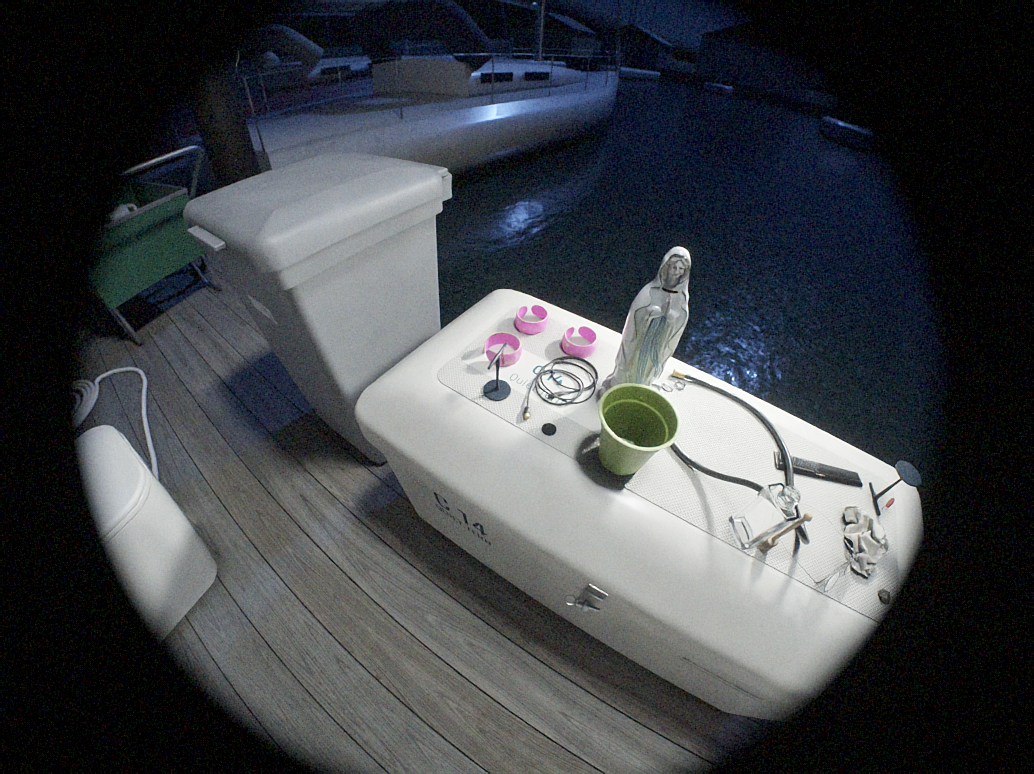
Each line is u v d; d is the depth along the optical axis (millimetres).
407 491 928
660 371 568
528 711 758
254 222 568
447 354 723
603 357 734
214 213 620
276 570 953
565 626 907
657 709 755
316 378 886
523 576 807
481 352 728
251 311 892
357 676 788
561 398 640
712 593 444
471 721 737
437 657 839
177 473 1132
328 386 862
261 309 798
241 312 1807
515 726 733
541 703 772
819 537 473
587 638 885
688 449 587
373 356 916
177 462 1163
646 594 474
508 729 728
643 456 486
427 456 622
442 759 673
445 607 930
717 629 432
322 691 752
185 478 1123
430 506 877
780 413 656
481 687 794
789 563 449
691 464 556
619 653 856
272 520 1059
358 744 682
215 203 651
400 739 697
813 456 578
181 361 1532
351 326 801
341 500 1130
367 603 920
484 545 815
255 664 770
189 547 783
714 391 683
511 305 844
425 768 657
